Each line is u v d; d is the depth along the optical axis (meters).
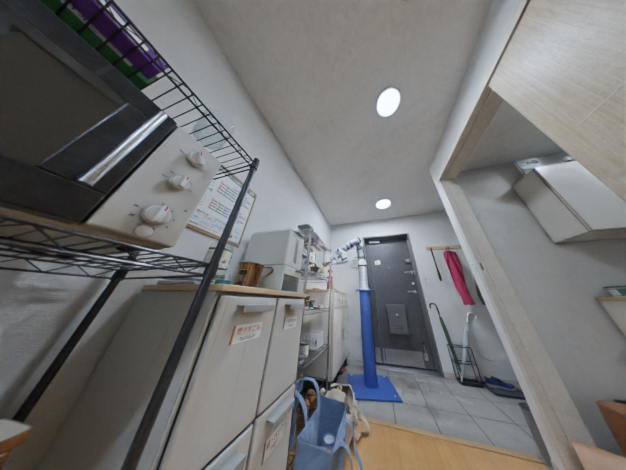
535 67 0.615
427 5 0.823
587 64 0.478
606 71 0.444
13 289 0.347
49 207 0.187
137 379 0.369
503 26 0.767
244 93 1.139
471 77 1.012
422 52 0.977
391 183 2.052
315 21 0.878
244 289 0.489
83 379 0.415
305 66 1.047
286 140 1.534
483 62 0.907
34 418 0.353
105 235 0.244
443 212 2.639
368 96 1.192
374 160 1.727
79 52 0.219
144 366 0.381
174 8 0.737
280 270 0.809
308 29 0.904
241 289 0.478
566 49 0.521
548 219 1.118
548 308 0.963
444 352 1.828
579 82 0.499
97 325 0.444
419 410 1.191
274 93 1.188
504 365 1.647
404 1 0.807
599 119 0.466
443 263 2.273
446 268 2.232
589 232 0.931
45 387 0.343
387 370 1.885
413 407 1.224
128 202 0.249
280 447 0.575
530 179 1.209
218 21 0.885
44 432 0.362
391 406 1.230
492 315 1.062
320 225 2.552
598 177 0.481
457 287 2.037
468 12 0.840
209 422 0.360
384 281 2.534
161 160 0.296
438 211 2.646
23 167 0.175
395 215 2.798
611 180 0.457
